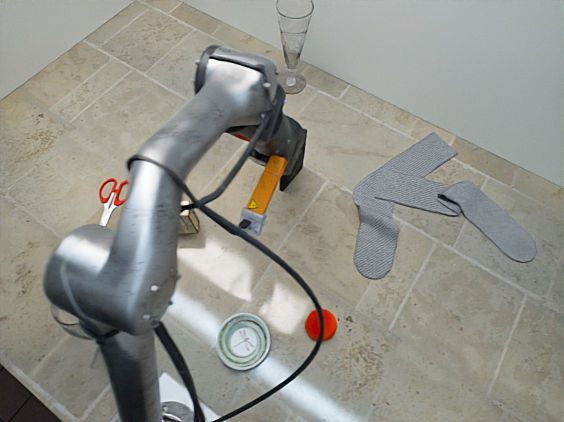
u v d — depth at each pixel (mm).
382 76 868
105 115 888
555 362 657
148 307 251
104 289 238
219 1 988
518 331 680
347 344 666
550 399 631
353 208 787
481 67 717
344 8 790
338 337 671
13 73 895
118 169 822
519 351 665
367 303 699
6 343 658
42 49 924
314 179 817
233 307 692
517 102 728
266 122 365
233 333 663
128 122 880
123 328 247
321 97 923
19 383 1305
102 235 262
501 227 767
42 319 677
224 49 358
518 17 616
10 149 841
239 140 861
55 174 814
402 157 839
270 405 621
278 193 801
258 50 993
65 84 930
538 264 738
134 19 1040
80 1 942
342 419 613
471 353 662
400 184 804
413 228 768
